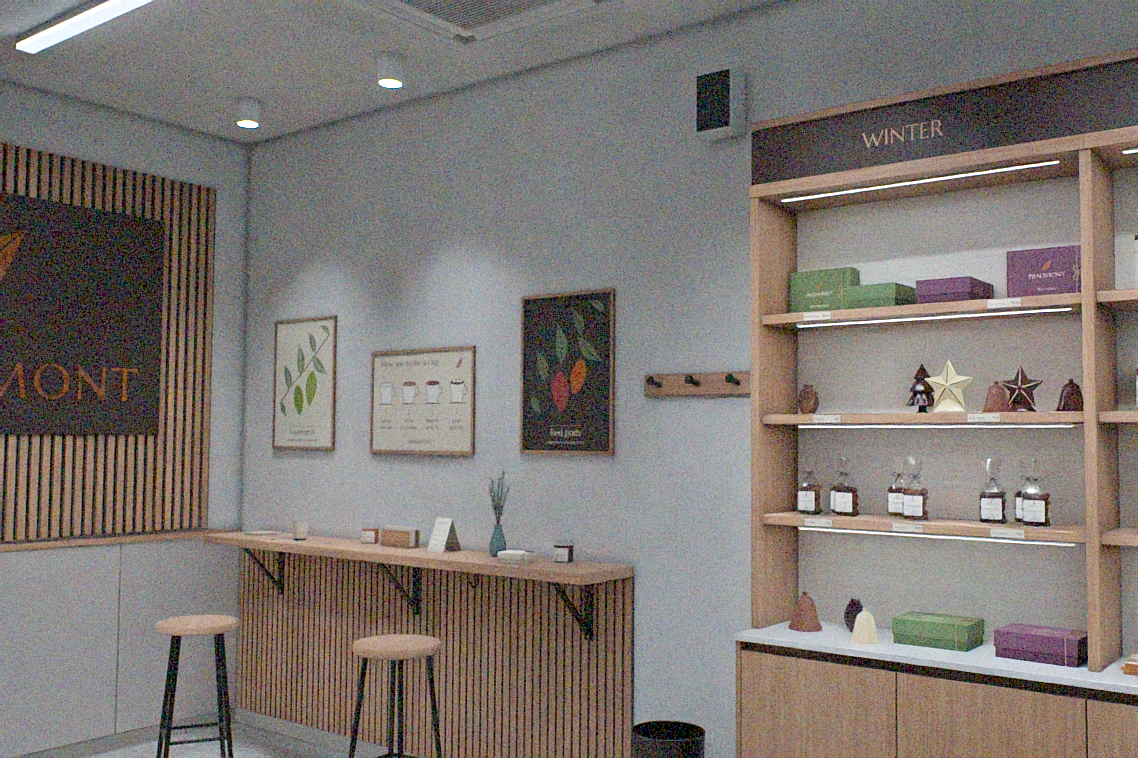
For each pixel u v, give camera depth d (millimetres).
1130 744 2635
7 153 4634
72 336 4827
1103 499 2854
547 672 4247
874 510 3457
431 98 4828
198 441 5333
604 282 4185
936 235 3376
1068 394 3016
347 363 5093
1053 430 3137
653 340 4031
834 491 3435
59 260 4789
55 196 4795
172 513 5227
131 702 5032
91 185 4929
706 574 3844
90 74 4578
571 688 4171
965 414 3040
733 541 3783
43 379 4718
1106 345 2936
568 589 4201
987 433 3252
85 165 4912
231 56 4349
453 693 4562
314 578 5143
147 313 5120
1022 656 2926
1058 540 2874
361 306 5051
